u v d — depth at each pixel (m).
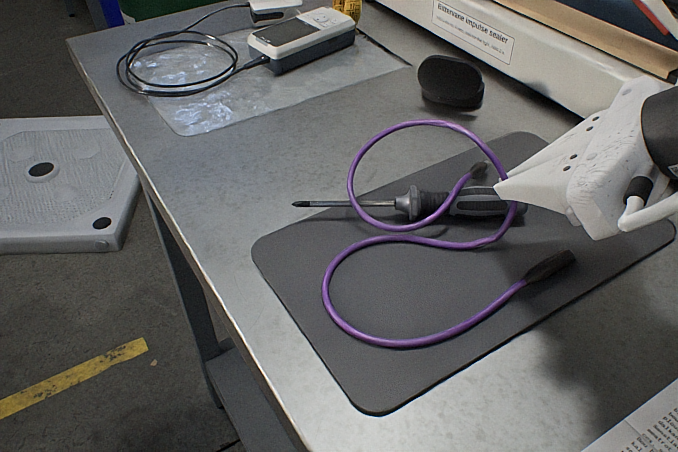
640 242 0.413
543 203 0.345
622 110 0.324
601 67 0.489
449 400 0.326
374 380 0.333
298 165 0.496
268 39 0.611
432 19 0.656
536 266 0.383
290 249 0.415
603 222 0.288
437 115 0.551
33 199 1.707
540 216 0.436
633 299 0.378
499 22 0.569
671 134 0.284
